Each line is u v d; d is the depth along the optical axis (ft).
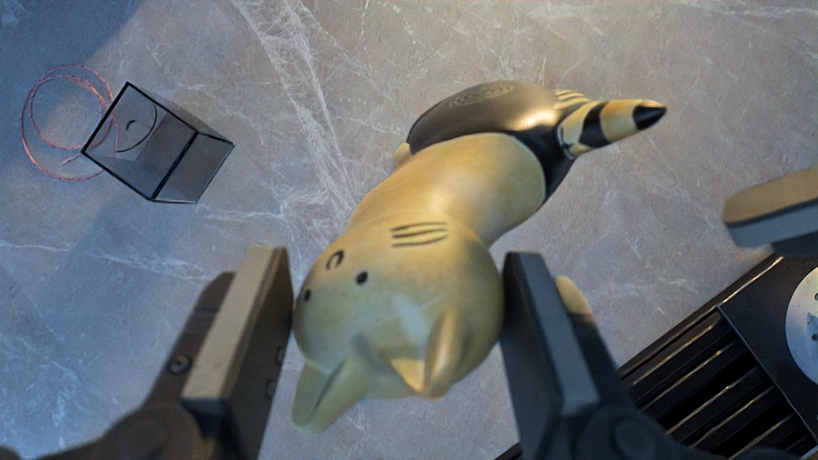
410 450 1.546
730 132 1.511
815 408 1.361
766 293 1.362
